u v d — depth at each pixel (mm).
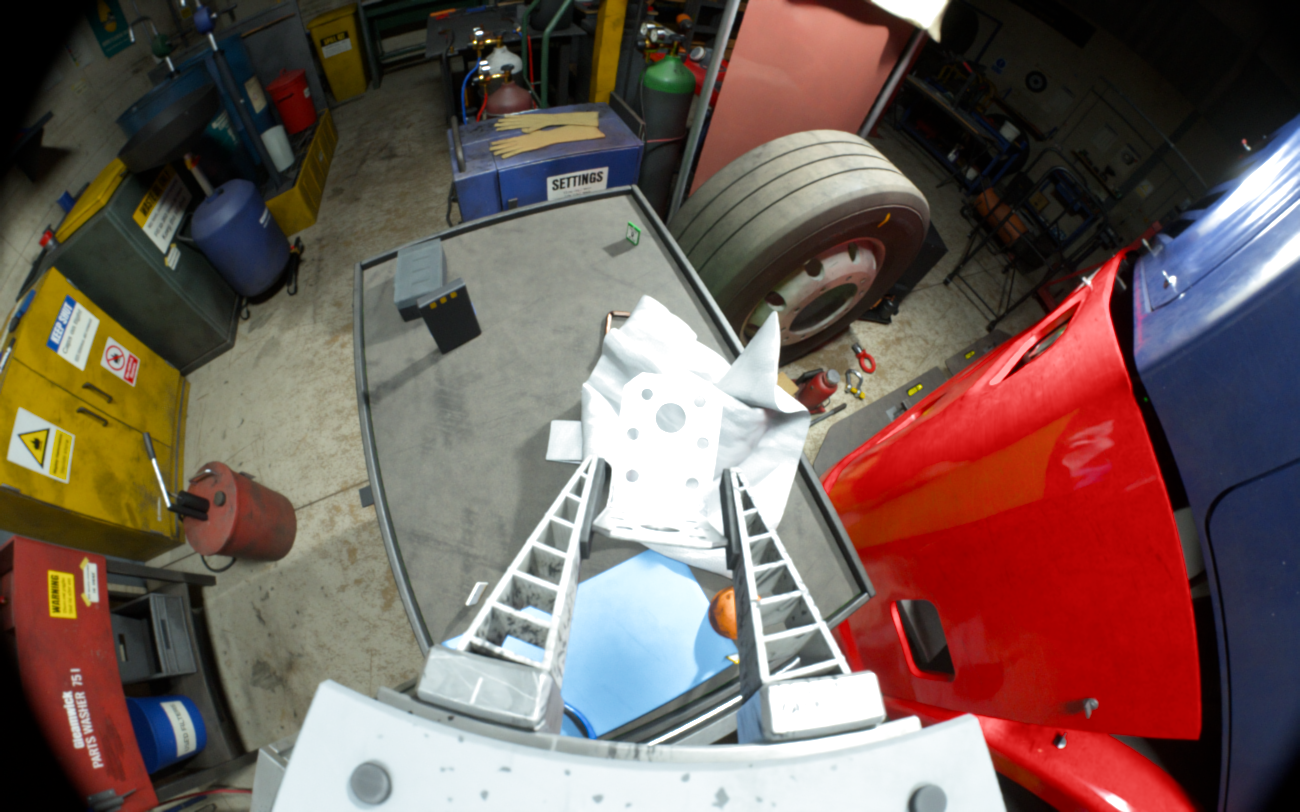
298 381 1245
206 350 1063
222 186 844
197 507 603
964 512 505
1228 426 141
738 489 113
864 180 799
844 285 1441
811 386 1553
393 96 2295
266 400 1167
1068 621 317
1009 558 421
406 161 1916
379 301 427
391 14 1899
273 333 1288
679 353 437
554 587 77
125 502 503
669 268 535
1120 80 1913
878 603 727
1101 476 285
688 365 440
